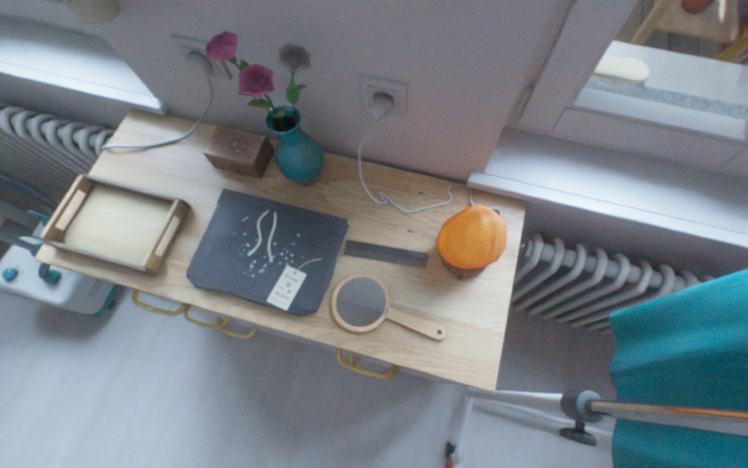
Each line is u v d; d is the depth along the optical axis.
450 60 0.595
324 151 0.955
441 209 0.865
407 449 1.364
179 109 0.958
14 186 1.153
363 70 0.665
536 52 0.694
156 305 1.556
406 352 0.754
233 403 1.422
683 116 0.762
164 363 1.475
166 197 0.842
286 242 0.814
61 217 0.865
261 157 0.869
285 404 1.420
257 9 0.606
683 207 0.818
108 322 1.533
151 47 0.764
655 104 0.773
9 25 1.025
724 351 0.413
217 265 0.799
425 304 0.788
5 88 1.119
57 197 1.737
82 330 1.523
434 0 0.512
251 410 1.413
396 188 0.885
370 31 0.586
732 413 0.274
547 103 0.767
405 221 0.855
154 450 1.369
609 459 1.348
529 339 1.497
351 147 0.904
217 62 0.735
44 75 0.962
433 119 0.733
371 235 0.843
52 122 1.061
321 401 1.422
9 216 1.419
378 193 0.881
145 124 0.955
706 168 0.842
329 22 0.591
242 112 0.893
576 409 0.486
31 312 1.550
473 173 0.852
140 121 0.958
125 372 1.464
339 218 0.831
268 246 0.808
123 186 0.853
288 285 0.778
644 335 0.574
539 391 1.429
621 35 2.063
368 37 0.597
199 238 0.844
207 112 0.935
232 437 1.382
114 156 0.922
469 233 0.662
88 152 1.070
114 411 1.416
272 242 0.814
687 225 0.803
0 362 1.481
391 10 0.543
